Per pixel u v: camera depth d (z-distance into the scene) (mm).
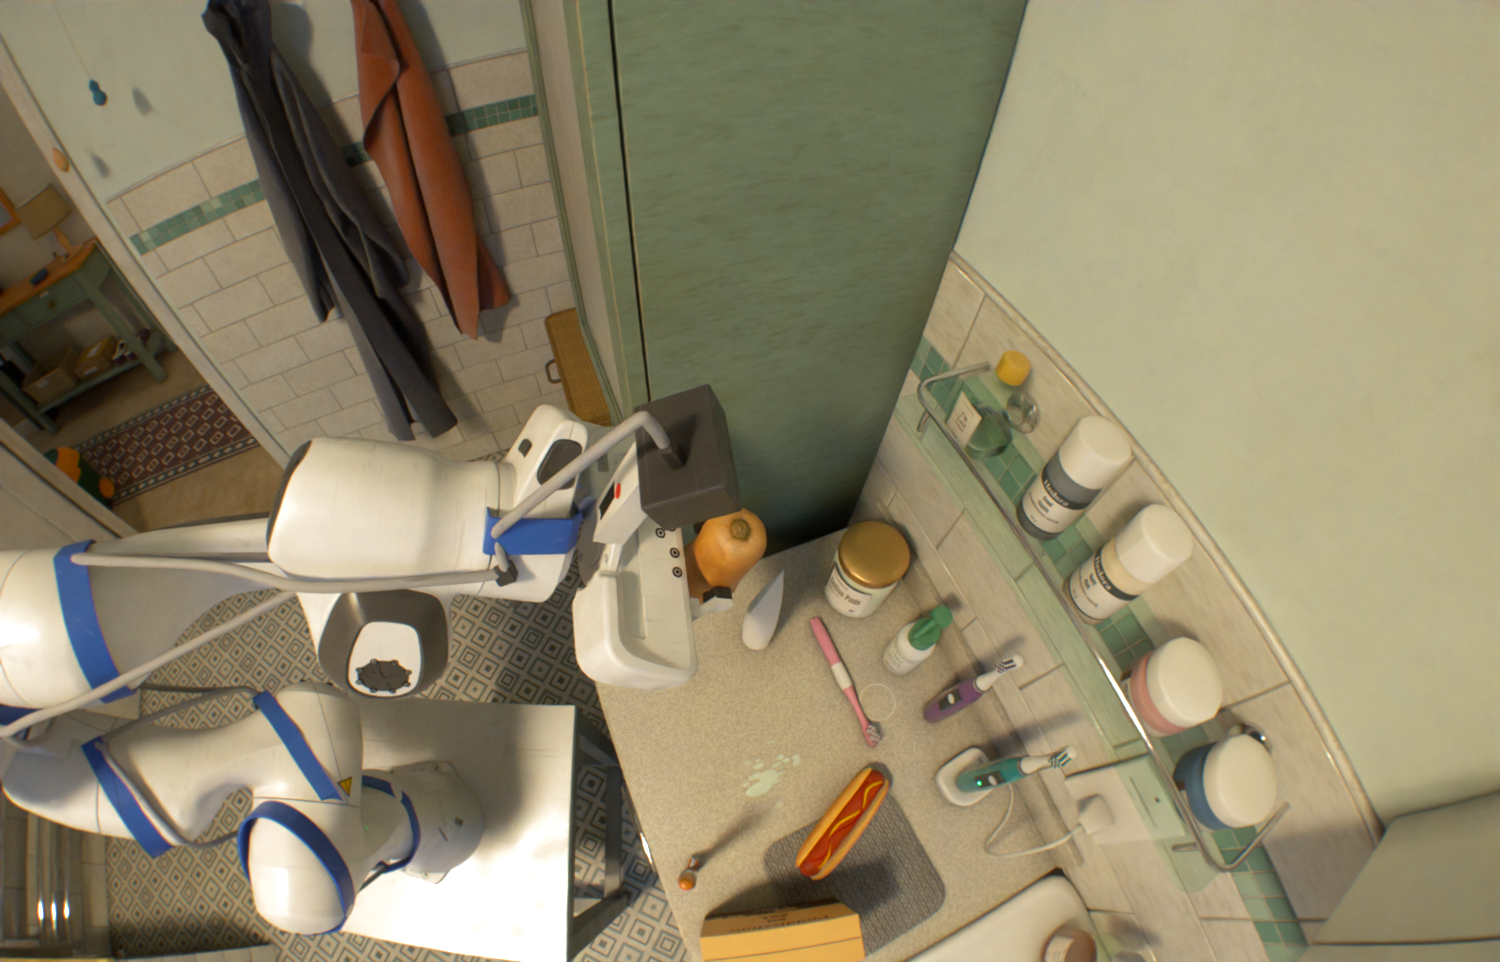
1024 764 461
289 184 861
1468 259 119
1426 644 170
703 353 494
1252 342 255
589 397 1304
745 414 588
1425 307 148
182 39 654
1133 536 297
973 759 612
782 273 451
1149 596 380
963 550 631
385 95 856
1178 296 297
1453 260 127
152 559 249
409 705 816
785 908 520
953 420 444
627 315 432
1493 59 72
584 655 361
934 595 707
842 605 723
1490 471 130
